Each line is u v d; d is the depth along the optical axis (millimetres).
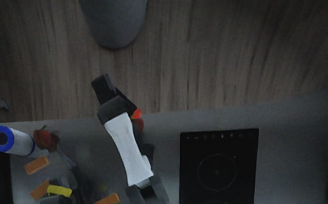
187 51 1576
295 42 1489
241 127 806
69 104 1775
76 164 938
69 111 1783
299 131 780
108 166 914
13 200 1014
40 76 1788
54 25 1719
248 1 1506
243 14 1512
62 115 1798
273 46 1502
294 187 803
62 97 1778
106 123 512
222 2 1524
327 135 773
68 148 935
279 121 785
